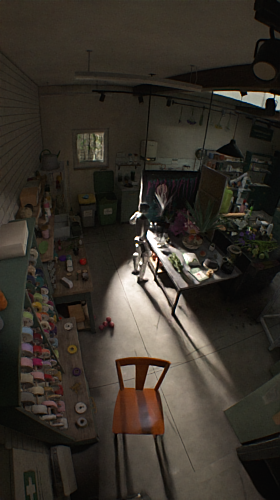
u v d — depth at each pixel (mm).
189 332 2761
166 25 804
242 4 497
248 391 2084
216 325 2860
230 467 1450
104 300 3126
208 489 1308
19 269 1006
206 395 2075
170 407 1973
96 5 620
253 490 1253
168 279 3568
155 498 1264
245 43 844
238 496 1230
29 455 590
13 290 893
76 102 3469
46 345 1374
